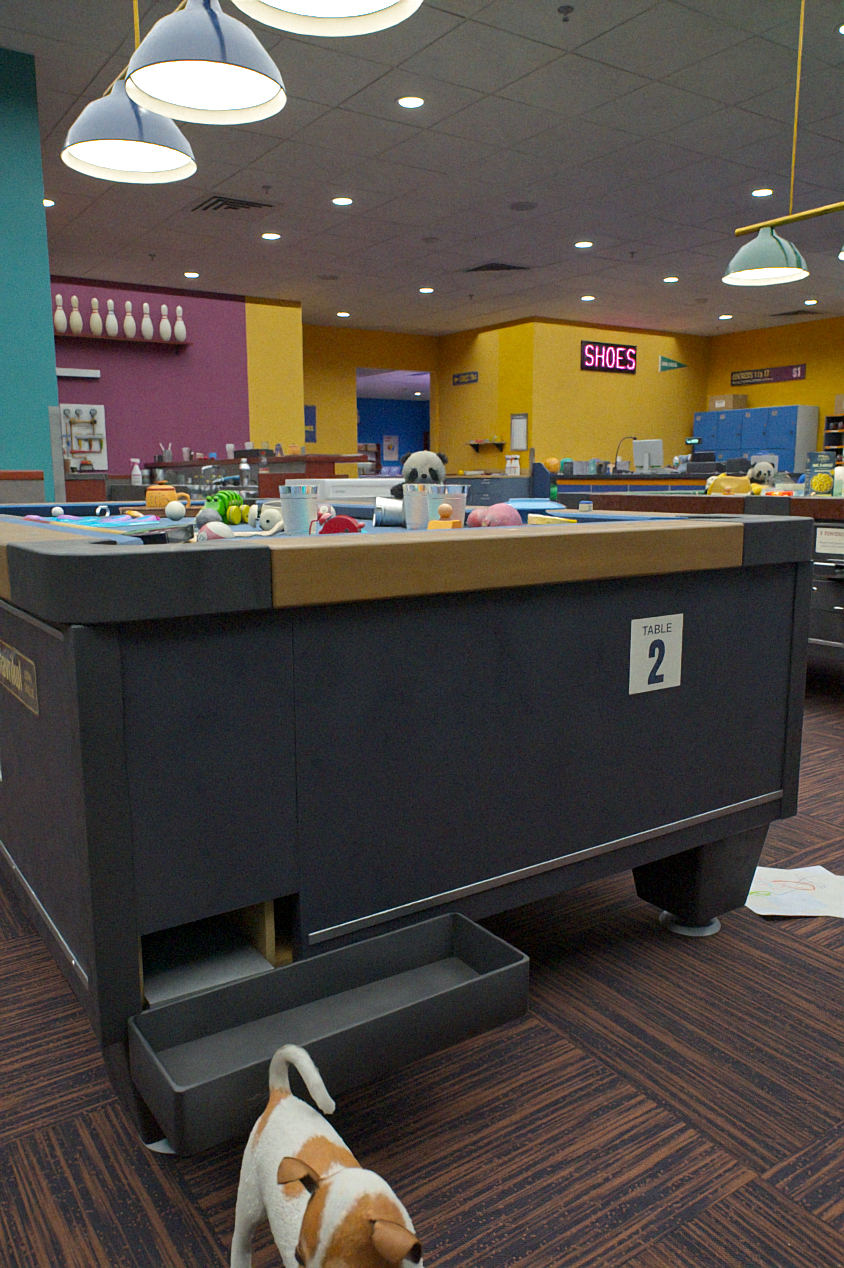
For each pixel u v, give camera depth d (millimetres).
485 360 12876
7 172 4546
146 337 9898
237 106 2276
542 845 1439
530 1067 1428
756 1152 1246
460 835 1344
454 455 13675
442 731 1299
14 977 1695
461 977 1305
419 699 1270
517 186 6646
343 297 10705
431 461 2187
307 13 1822
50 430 4815
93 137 2423
